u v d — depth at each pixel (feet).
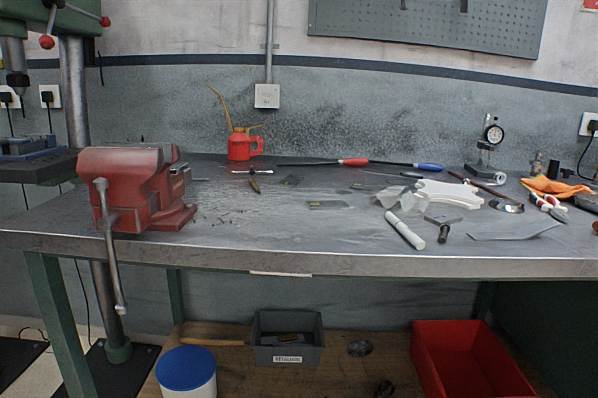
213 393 3.088
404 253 1.561
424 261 1.546
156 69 3.441
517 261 1.545
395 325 4.447
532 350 3.151
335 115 3.582
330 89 3.498
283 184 2.538
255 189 2.377
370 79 3.457
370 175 3.036
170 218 1.718
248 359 3.745
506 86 3.432
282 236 1.690
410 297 4.299
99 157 1.443
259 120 3.613
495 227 1.924
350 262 1.551
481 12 3.144
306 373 3.586
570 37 3.236
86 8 2.805
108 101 3.549
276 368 3.638
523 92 3.445
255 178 2.744
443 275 1.570
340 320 4.424
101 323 4.554
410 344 4.077
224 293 4.315
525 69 3.365
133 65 3.425
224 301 4.355
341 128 3.625
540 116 3.523
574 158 3.666
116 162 1.440
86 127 3.208
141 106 3.569
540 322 3.083
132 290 4.343
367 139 3.658
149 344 4.458
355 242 1.660
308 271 1.569
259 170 3.016
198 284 4.280
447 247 1.637
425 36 3.246
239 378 3.457
